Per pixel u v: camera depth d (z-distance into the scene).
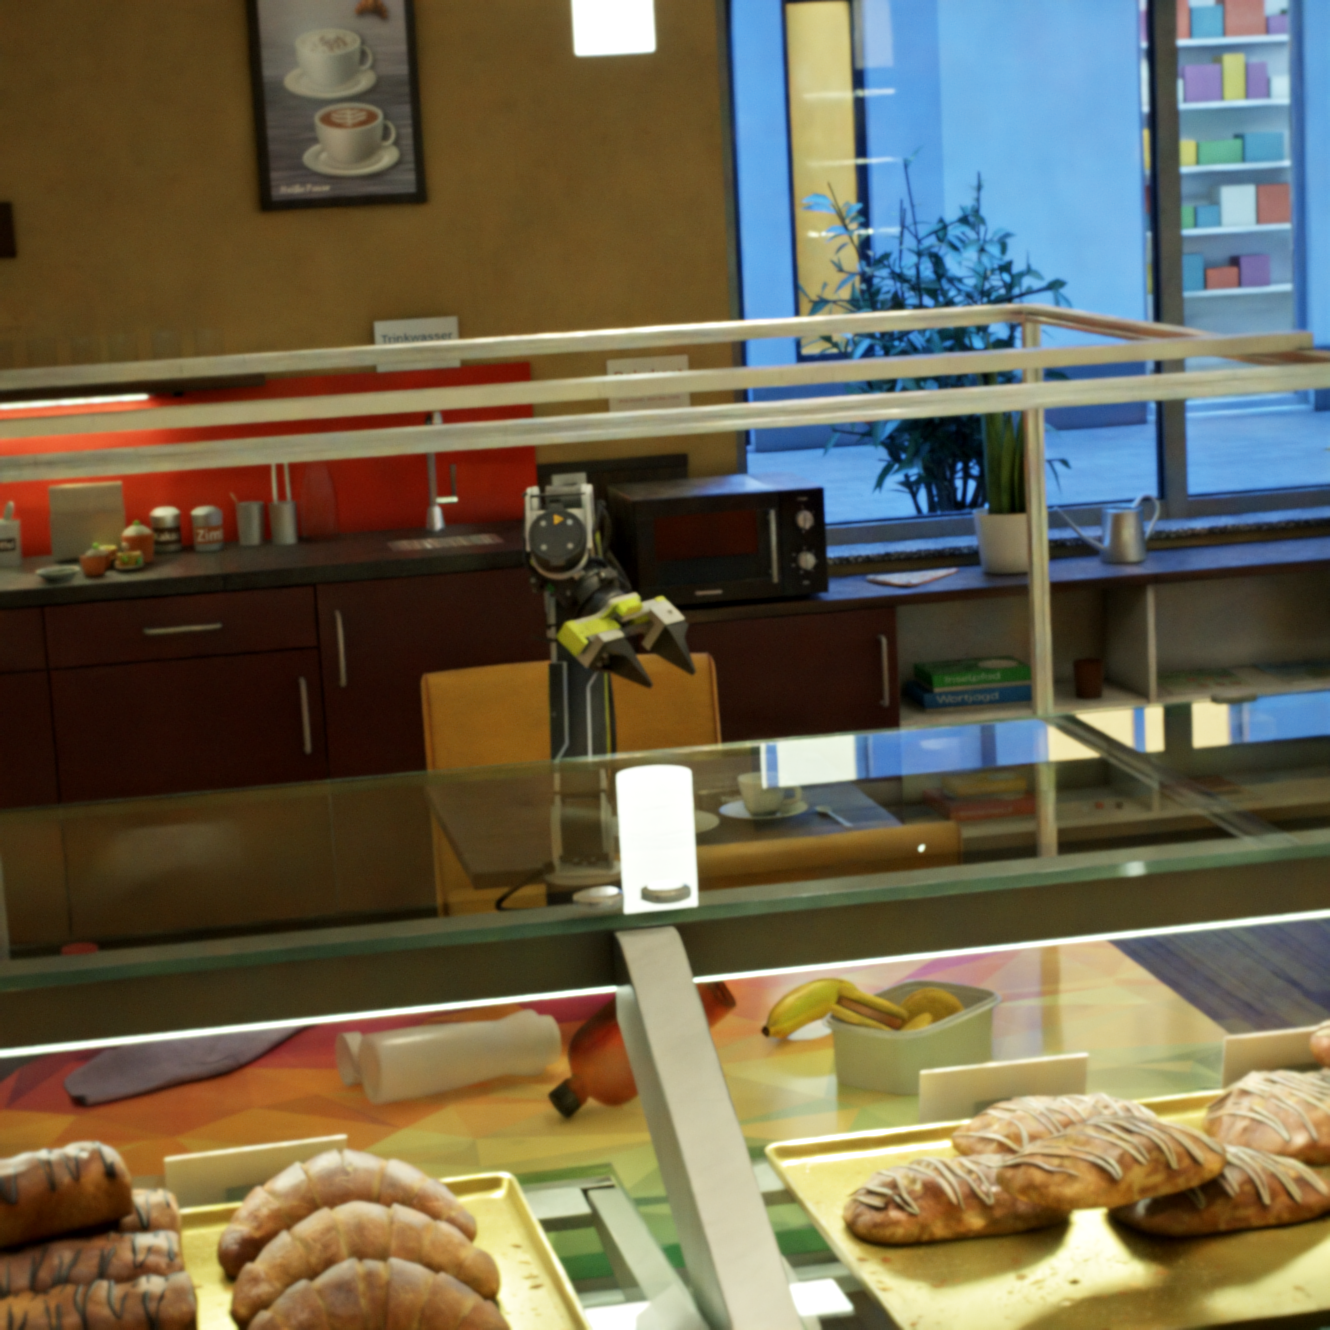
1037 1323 1.754
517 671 6.038
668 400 7.773
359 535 7.601
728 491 7.503
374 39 7.472
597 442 7.760
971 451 10.152
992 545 7.775
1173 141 8.092
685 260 7.729
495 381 7.674
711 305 7.760
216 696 7.127
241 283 7.525
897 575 7.816
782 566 7.528
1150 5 8.039
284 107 7.456
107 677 7.071
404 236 7.584
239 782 7.169
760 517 7.495
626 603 3.452
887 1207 1.889
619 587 3.534
